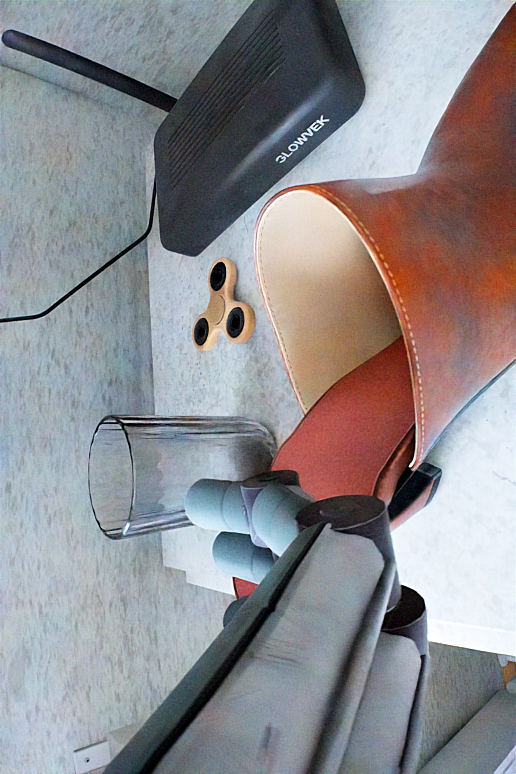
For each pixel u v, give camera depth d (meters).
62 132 0.506
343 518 0.066
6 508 0.393
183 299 0.378
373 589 0.057
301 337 0.159
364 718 0.053
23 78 0.483
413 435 0.132
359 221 0.102
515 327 0.138
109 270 0.514
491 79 0.148
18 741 0.348
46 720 0.369
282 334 0.154
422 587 0.195
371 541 0.063
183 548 0.358
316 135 0.243
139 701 0.429
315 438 0.151
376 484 0.130
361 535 0.063
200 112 0.305
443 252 0.114
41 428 0.429
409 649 0.067
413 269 0.106
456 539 0.184
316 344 0.164
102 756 0.386
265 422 0.286
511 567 0.166
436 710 0.749
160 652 0.457
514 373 0.170
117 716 0.411
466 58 0.187
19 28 0.423
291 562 0.054
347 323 0.170
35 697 0.369
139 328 0.524
